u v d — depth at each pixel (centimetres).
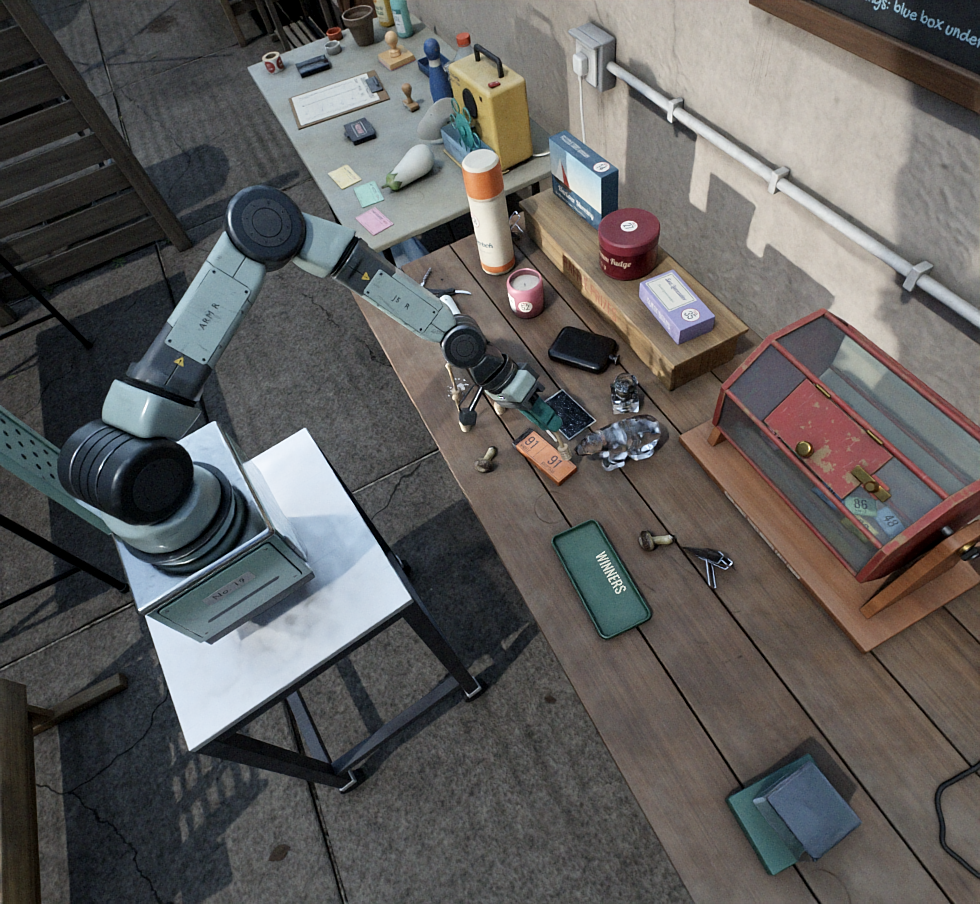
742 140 118.8
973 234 87.0
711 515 109.7
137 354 266.3
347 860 153.3
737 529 107.6
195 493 84.3
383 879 150.1
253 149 345.7
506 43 189.0
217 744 101.4
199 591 89.4
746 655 96.3
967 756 85.2
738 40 108.6
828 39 90.8
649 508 113.2
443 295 145.3
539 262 151.9
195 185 333.8
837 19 88.2
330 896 149.7
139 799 168.1
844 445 82.5
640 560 107.1
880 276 104.5
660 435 120.1
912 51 81.0
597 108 159.7
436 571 191.7
